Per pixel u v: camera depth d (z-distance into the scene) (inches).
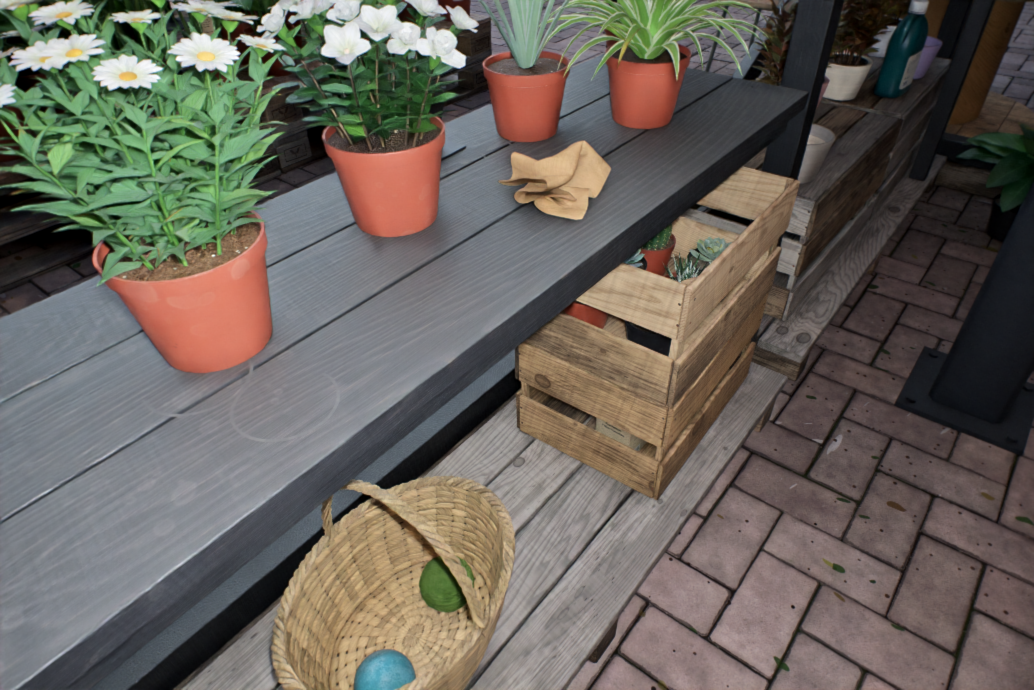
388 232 29.45
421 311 25.24
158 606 16.90
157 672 35.63
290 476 19.12
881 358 62.56
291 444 20.09
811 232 55.07
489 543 39.41
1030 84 119.97
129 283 19.70
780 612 43.32
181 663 36.78
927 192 87.94
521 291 26.13
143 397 21.84
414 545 41.11
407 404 21.91
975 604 43.46
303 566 34.97
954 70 74.54
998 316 50.76
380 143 27.98
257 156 21.41
